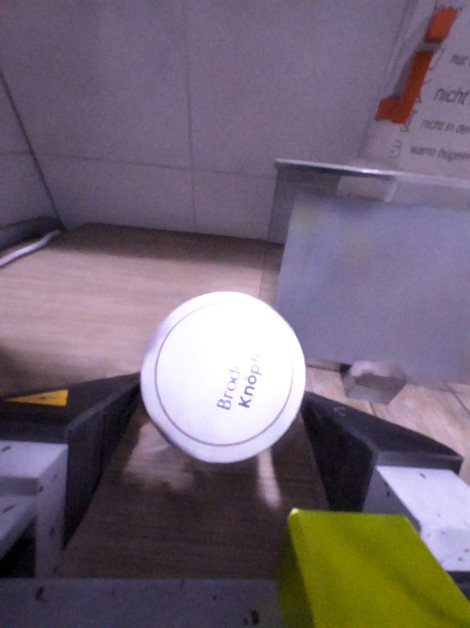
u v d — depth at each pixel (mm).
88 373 154
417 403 156
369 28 257
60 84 299
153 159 345
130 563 88
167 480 110
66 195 383
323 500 108
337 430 74
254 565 90
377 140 251
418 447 61
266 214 384
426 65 191
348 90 288
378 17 251
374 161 258
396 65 228
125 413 83
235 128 317
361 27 256
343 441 72
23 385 143
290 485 113
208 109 306
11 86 303
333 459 75
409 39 204
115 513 99
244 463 119
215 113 308
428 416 149
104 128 325
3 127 305
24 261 270
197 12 256
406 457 58
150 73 288
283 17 255
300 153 330
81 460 55
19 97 309
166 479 110
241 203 376
